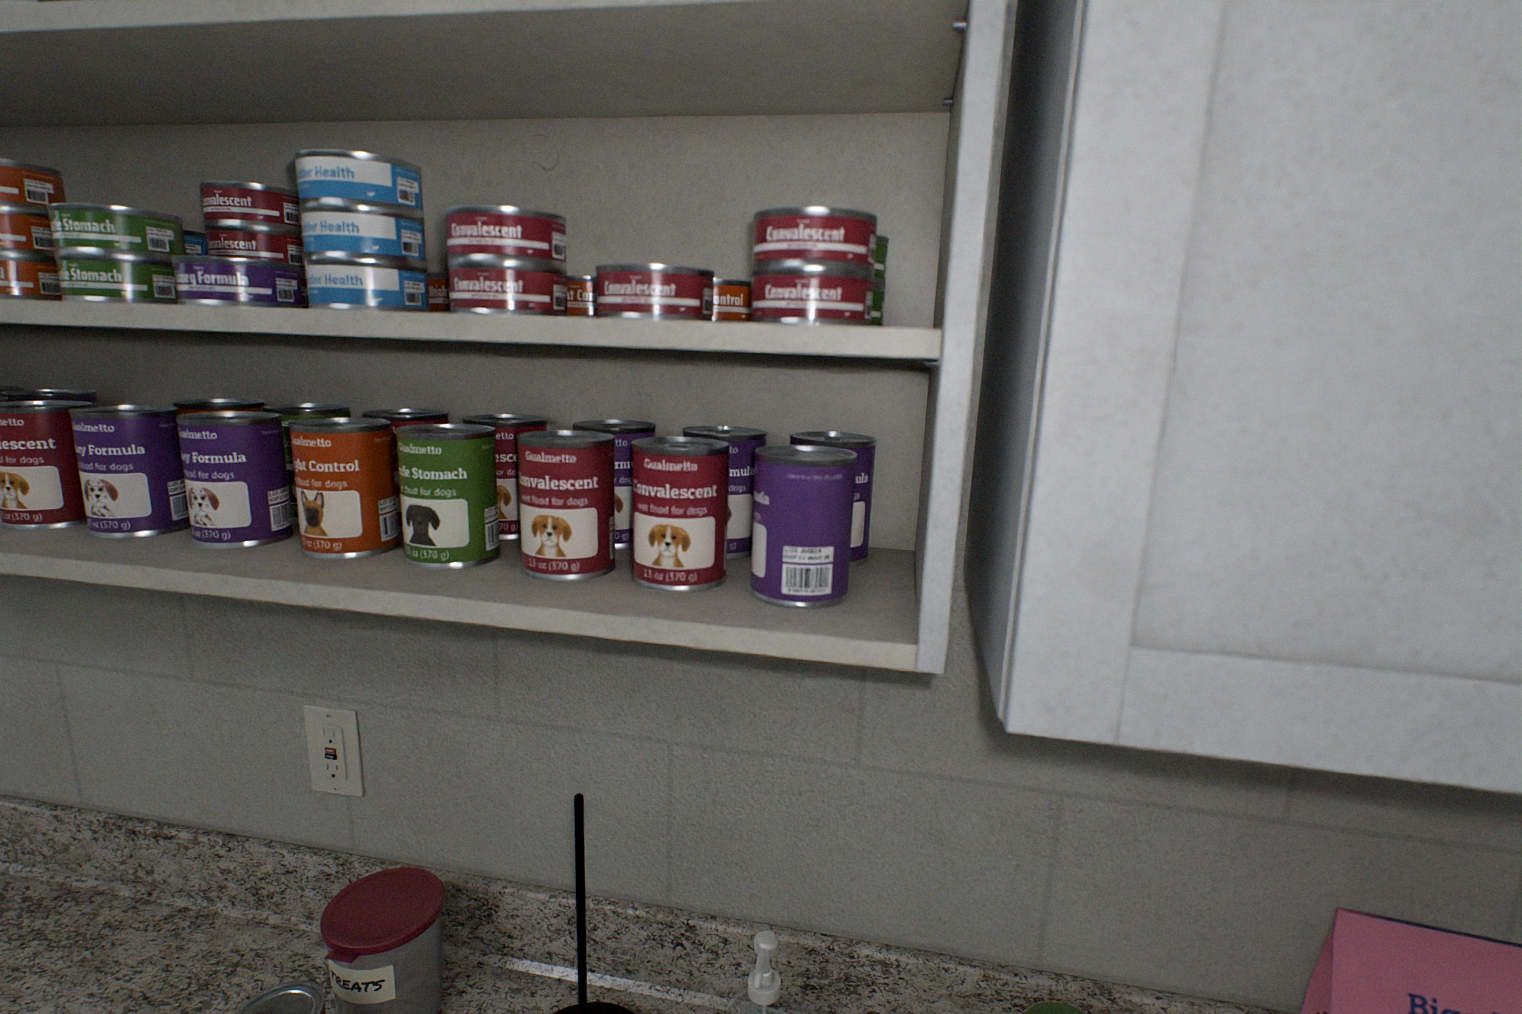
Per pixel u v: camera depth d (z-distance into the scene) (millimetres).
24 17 534
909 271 679
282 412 729
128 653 949
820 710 793
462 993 868
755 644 518
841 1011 841
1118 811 757
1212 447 379
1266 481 377
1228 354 369
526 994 870
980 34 418
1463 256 343
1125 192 355
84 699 978
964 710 765
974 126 428
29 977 869
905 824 803
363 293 567
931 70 549
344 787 923
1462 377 353
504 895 893
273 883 956
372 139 744
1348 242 350
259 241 697
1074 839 772
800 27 483
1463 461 360
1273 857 738
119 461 663
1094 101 350
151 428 674
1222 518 385
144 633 937
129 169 799
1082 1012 724
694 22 481
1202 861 752
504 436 696
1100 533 389
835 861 827
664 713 828
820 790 812
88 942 920
